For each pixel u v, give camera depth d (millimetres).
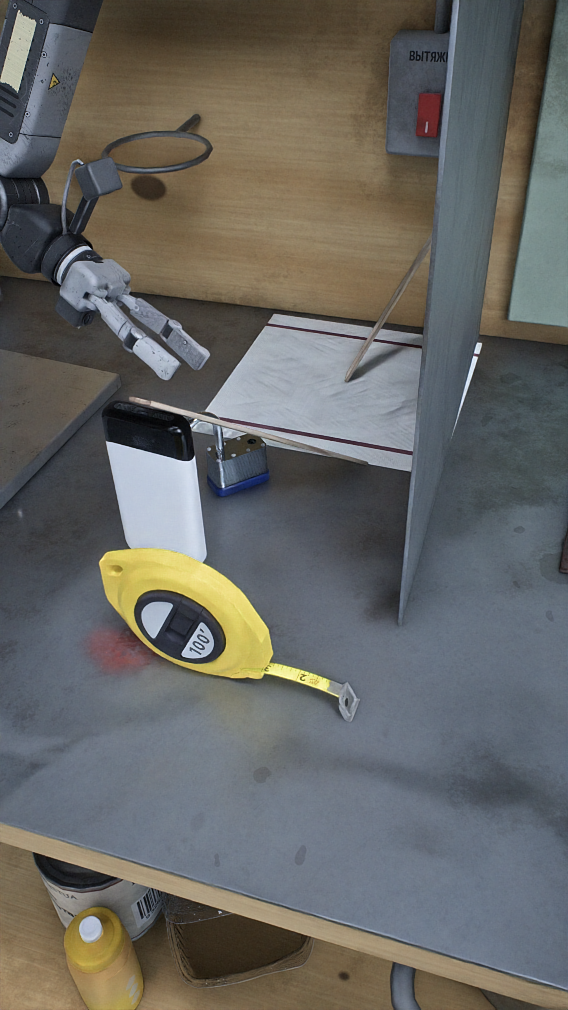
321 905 485
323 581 675
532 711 579
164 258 1010
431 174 857
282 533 719
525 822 519
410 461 785
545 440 804
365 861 504
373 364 912
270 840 515
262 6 805
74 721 583
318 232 932
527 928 472
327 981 1070
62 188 991
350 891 491
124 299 714
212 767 554
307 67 828
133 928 1094
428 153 806
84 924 944
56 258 685
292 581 676
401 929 474
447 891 489
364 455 794
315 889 492
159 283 1034
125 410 613
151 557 556
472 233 642
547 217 832
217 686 602
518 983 463
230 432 827
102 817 530
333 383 886
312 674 582
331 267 954
